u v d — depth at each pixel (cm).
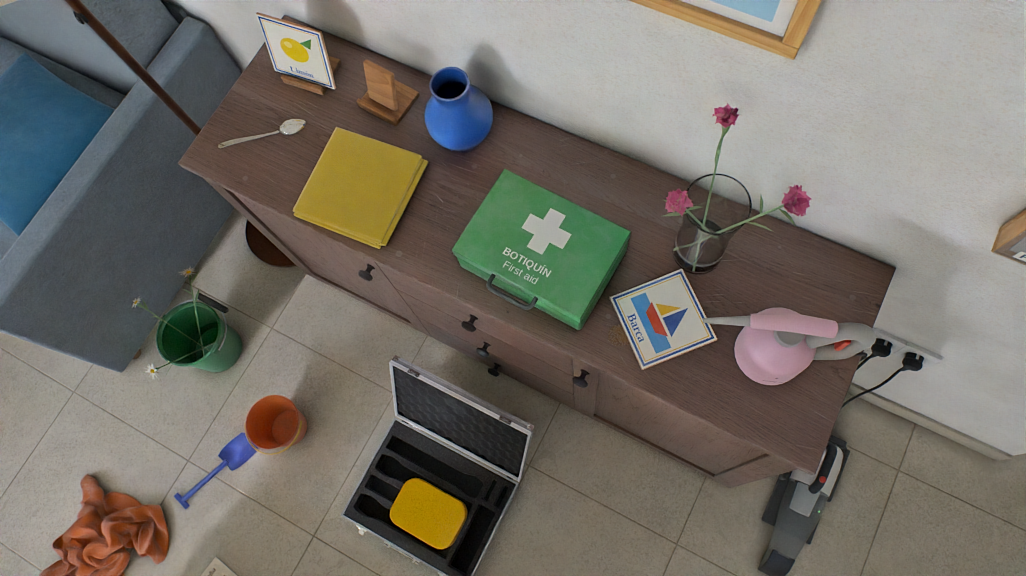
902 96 97.9
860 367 188.9
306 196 147.5
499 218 136.5
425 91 157.5
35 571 209.9
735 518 199.1
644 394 145.1
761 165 128.7
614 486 204.4
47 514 215.0
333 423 216.7
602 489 204.4
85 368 228.9
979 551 191.5
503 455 196.2
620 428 197.0
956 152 102.4
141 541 206.5
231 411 220.5
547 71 135.3
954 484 197.3
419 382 188.5
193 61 194.1
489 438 193.2
